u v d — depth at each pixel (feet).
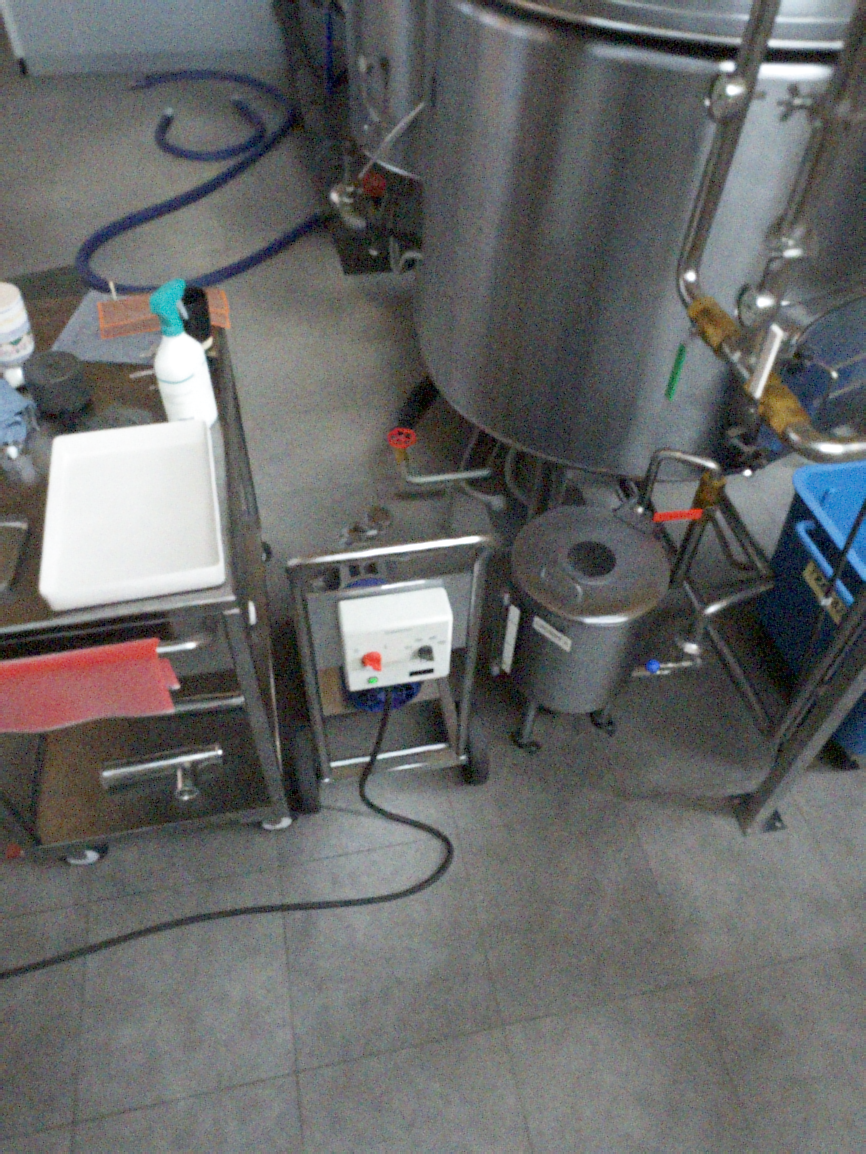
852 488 6.366
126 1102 4.945
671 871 5.976
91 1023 5.220
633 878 5.934
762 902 5.846
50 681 3.753
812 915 5.795
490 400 6.540
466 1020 5.292
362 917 5.700
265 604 6.746
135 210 12.544
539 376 6.071
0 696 3.753
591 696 5.811
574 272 5.385
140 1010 5.277
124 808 5.620
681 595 7.729
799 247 3.508
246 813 5.581
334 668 6.413
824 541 5.877
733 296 5.269
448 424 9.322
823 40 4.135
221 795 5.703
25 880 5.803
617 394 5.908
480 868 5.951
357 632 4.289
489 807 6.266
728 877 5.959
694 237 4.371
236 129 14.703
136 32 16.015
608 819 6.228
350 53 9.898
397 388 9.744
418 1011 5.319
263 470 8.721
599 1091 5.052
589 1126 4.931
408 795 6.312
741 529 6.526
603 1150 4.854
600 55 4.473
